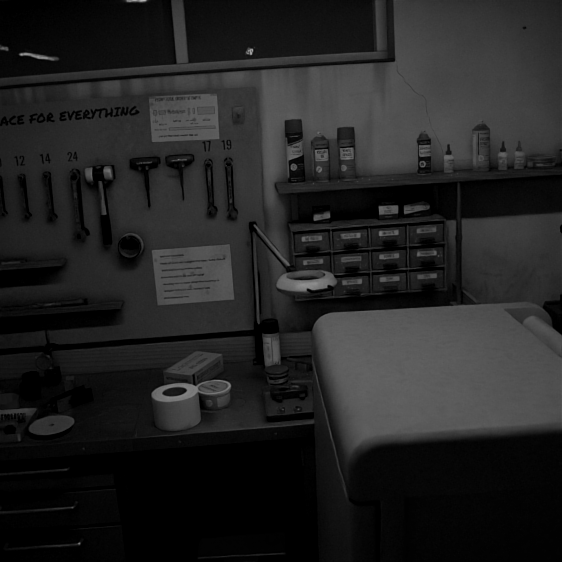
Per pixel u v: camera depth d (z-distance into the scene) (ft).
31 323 9.345
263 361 9.516
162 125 8.812
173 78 8.796
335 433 5.118
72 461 7.776
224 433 7.676
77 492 7.873
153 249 9.192
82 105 8.699
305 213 9.307
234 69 8.791
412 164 9.225
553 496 4.612
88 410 8.394
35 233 9.055
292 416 7.776
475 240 9.523
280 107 8.956
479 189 9.354
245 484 10.230
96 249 9.151
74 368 9.542
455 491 4.513
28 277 9.191
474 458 4.459
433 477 4.481
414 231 9.413
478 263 9.604
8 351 9.546
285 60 9.194
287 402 8.239
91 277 9.237
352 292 8.963
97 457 7.780
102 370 9.571
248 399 8.423
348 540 4.647
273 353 9.177
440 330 6.274
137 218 9.082
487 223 9.474
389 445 4.417
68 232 9.076
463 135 9.167
